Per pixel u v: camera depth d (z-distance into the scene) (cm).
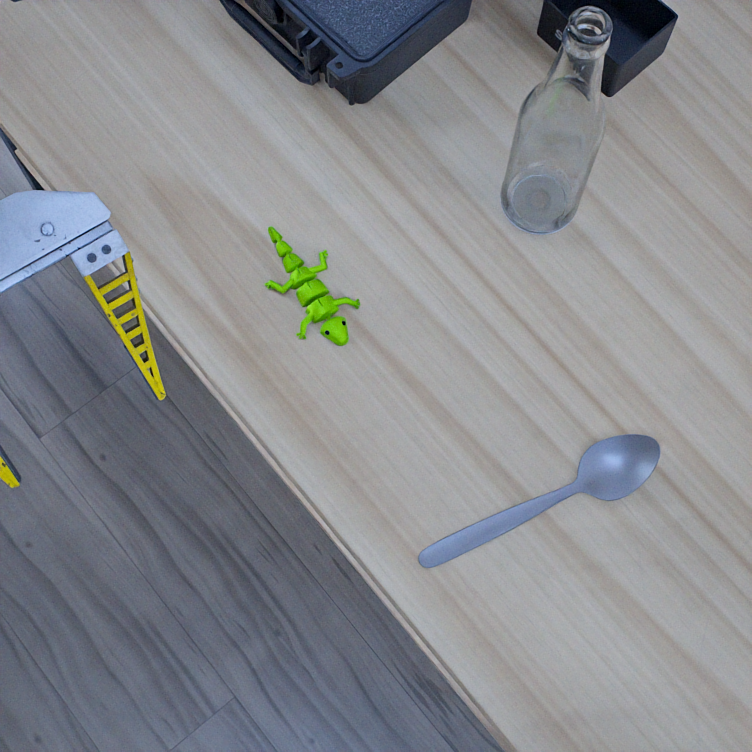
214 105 91.1
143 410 177.0
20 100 91.1
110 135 90.2
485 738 162.3
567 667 77.8
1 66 92.1
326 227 87.8
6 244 53.0
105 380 178.5
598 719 76.8
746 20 93.6
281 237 87.3
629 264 86.9
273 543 170.7
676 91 91.6
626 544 80.4
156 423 176.4
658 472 82.0
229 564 169.8
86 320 181.5
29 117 90.7
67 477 173.7
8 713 163.2
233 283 86.4
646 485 81.7
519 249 87.3
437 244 87.4
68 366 179.2
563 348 84.9
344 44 84.5
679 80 91.9
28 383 178.3
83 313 181.9
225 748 161.8
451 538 80.4
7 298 182.7
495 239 87.5
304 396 83.7
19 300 182.6
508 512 80.9
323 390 83.8
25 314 181.8
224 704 163.6
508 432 82.9
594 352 84.8
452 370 84.3
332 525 80.8
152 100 91.2
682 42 93.0
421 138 90.2
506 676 77.6
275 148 89.9
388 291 86.2
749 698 77.2
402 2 85.7
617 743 76.3
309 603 168.0
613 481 81.6
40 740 162.1
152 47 92.7
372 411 83.3
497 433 82.8
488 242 87.5
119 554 170.2
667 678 77.6
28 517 171.8
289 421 83.1
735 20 93.6
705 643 78.3
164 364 179.3
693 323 85.5
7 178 189.2
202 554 170.2
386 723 162.9
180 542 170.7
